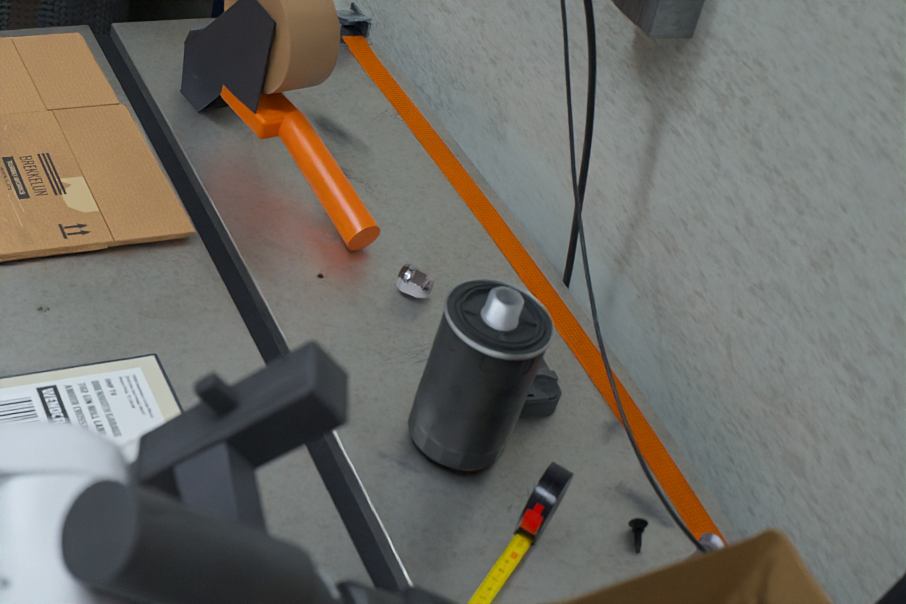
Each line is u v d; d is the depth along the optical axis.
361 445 0.944
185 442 0.570
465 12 1.282
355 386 0.989
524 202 1.226
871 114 0.766
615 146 1.070
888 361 0.776
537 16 1.158
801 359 0.866
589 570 0.863
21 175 1.145
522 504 0.907
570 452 0.946
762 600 0.489
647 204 1.036
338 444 0.946
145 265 1.082
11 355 0.998
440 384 0.889
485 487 0.918
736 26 0.891
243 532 0.435
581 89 1.108
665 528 0.892
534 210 1.210
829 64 0.799
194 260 1.090
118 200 1.125
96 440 0.464
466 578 0.857
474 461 0.910
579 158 1.126
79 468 0.453
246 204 1.150
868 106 0.767
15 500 0.446
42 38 1.324
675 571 0.468
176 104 1.261
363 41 1.368
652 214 1.031
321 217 1.142
